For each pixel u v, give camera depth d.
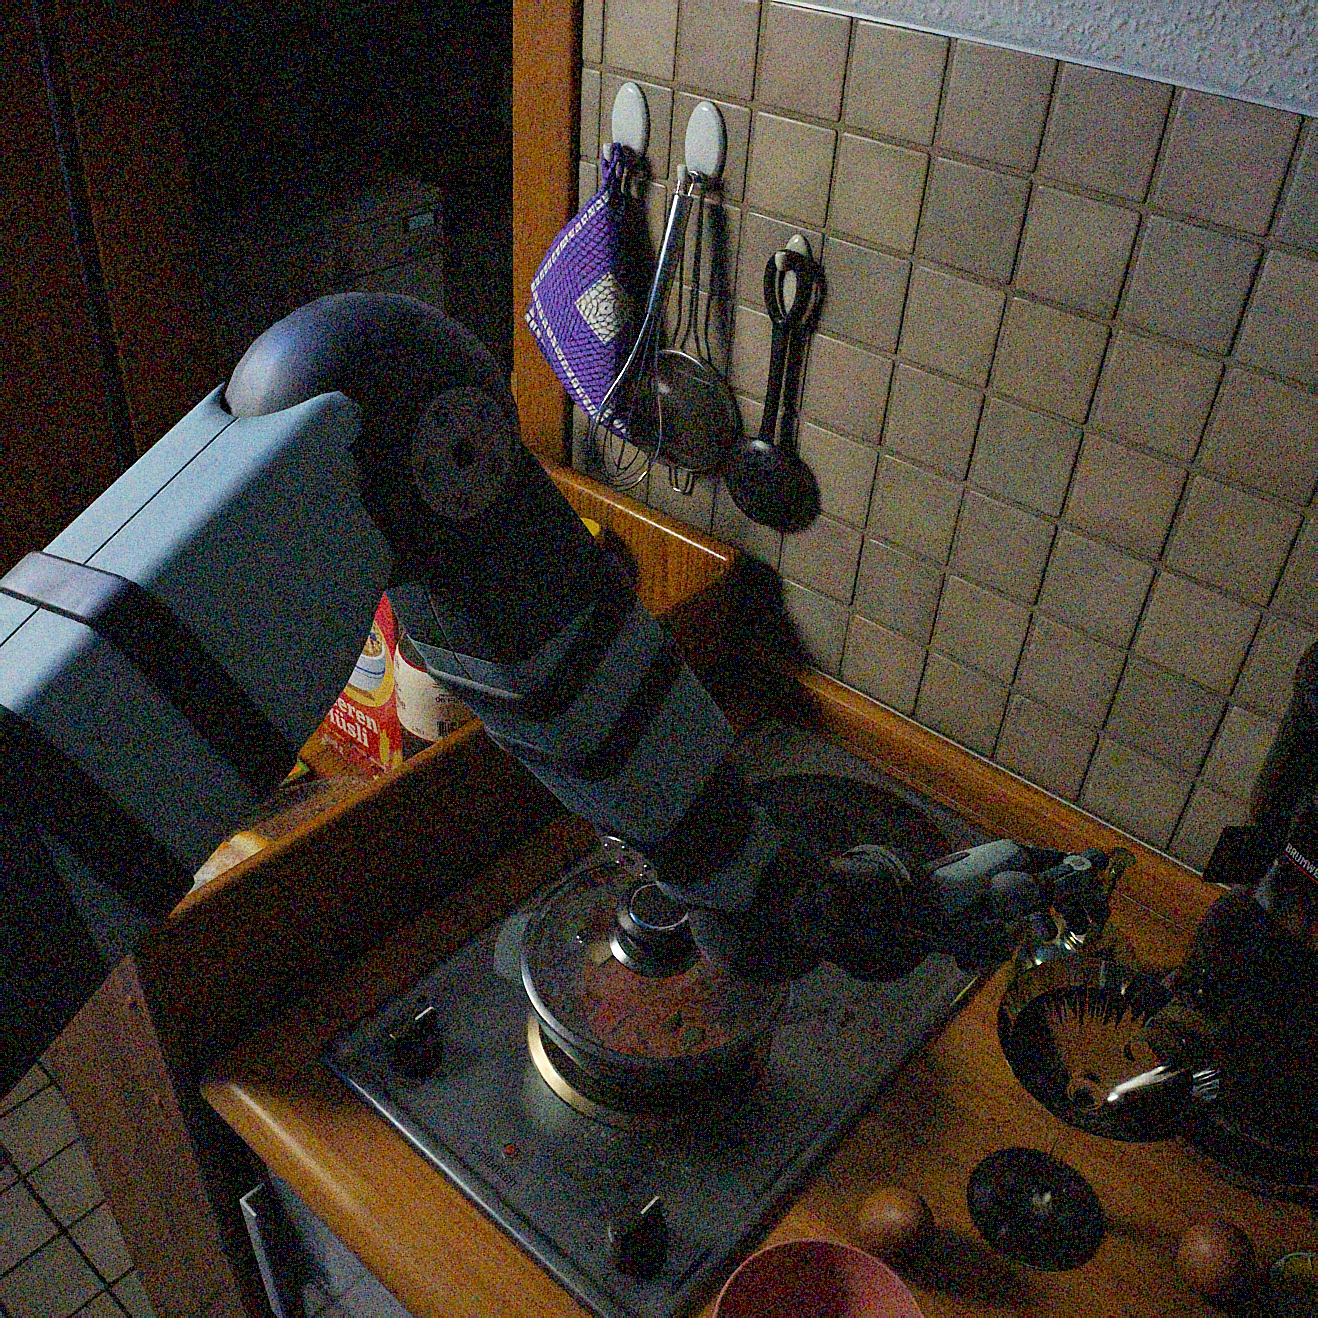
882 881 0.578
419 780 0.879
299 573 0.339
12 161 1.563
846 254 0.925
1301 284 0.726
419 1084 0.810
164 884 0.322
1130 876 0.967
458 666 0.442
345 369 0.350
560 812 1.043
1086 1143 0.801
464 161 2.714
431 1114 0.793
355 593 0.354
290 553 0.335
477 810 0.950
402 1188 0.755
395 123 2.613
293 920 0.839
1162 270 0.777
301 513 0.336
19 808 0.291
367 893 0.889
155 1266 1.243
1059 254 0.817
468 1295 0.704
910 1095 0.826
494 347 3.041
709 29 0.919
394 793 0.864
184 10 2.432
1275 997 0.720
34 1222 1.581
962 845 1.010
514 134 1.083
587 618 0.438
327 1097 0.802
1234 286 0.752
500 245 2.909
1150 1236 0.751
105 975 0.318
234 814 0.338
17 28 1.494
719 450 1.076
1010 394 0.885
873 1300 0.683
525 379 1.210
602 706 0.453
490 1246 0.728
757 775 1.066
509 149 2.795
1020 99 0.790
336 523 0.345
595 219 1.023
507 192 2.946
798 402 1.014
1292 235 0.718
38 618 0.319
